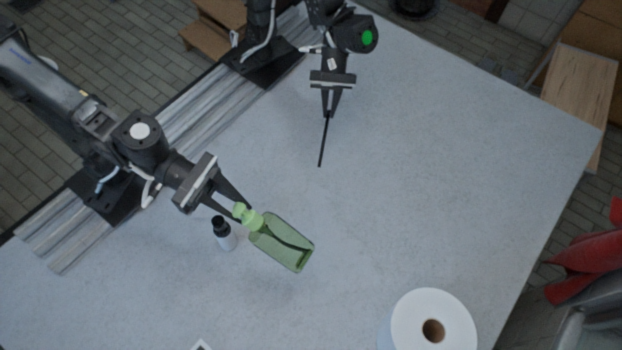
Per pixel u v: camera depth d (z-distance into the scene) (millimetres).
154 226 959
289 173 1038
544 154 1086
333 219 979
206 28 2129
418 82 1200
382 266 925
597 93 1647
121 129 582
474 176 1048
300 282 903
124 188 954
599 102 1624
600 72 1703
